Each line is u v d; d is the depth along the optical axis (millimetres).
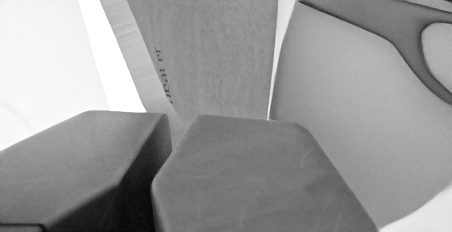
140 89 150
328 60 244
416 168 243
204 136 132
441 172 242
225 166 123
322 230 107
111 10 151
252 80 242
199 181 119
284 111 248
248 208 112
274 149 128
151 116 140
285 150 128
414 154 243
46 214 112
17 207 113
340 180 121
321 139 247
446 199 243
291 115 248
